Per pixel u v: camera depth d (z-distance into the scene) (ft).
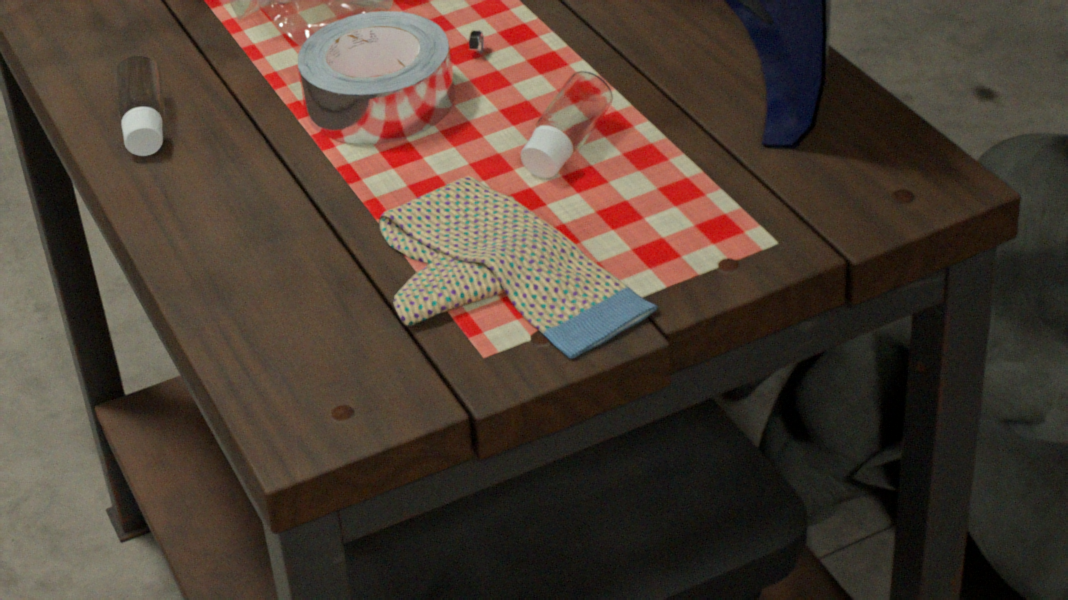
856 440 6.983
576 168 4.858
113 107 5.492
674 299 4.392
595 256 4.564
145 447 7.123
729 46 5.180
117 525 7.795
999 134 8.800
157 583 7.521
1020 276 6.602
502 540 5.497
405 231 4.755
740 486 5.461
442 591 5.383
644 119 4.974
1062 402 6.603
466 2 5.601
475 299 4.484
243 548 6.616
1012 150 6.583
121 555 7.681
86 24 5.902
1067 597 5.966
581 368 4.265
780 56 5.073
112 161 5.271
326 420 4.283
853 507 7.147
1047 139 6.577
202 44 5.683
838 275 4.395
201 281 4.772
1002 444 6.279
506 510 5.589
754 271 4.417
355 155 5.081
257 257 4.809
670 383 4.342
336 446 4.210
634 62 5.204
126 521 7.724
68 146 5.374
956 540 5.128
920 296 4.589
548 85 5.181
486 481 4.411
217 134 5.285
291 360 4.470
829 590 5.968
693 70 5.120
